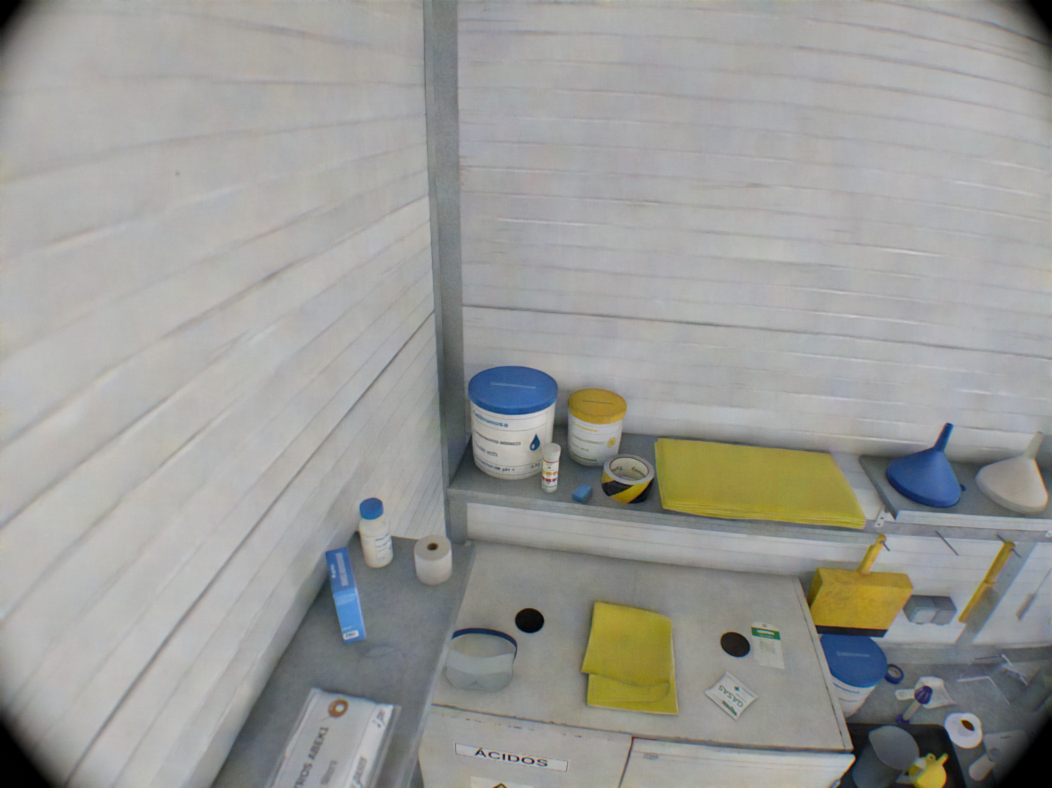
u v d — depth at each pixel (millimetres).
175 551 457
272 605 629
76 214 330
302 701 604
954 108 905
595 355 1245
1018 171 930
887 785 1215
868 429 1230
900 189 988
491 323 1244
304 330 656
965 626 1476
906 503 1101
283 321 608
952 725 1338
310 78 601
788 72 930
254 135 515
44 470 323
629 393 1276
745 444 1296
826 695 1135
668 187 1056
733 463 1179
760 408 1247
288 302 614
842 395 1201
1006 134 905
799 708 1111
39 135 292
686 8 909
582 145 1044
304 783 480
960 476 1186
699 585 1430
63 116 306
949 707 1400
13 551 299
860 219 1027
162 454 436
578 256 1145
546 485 1109
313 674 637
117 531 390
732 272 1114
